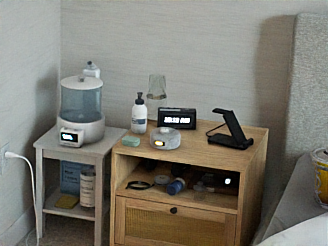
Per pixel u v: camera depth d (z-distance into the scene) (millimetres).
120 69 4098
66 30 4113
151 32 4003
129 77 4098
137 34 4024
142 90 4100
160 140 3527
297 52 3715
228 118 3592
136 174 3756
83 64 4141
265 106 3963
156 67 4047
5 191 3800
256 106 3974
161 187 3649
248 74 3939
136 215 3621
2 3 3539
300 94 3766
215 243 3562
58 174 4339
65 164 4067
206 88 4013
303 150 3838
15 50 3706
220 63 3959
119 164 3610
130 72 4089
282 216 3219
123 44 4057
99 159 3803
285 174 3895
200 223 3553
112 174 3587
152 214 3599
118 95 4141
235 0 3854
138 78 4088
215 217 3522
